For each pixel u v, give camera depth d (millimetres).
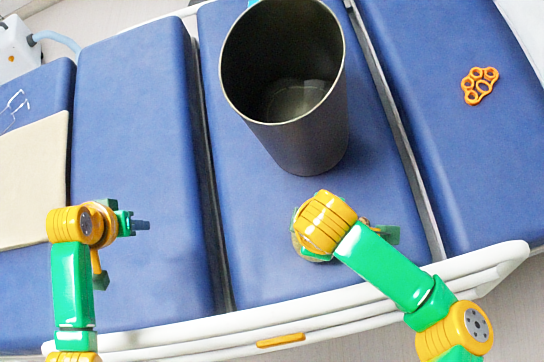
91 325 541
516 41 1018
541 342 1310
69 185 1149
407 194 923
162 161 1055
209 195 1144
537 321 1344
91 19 2358
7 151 1150
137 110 1133
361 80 1048
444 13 1087
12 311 965
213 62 1149
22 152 1135
